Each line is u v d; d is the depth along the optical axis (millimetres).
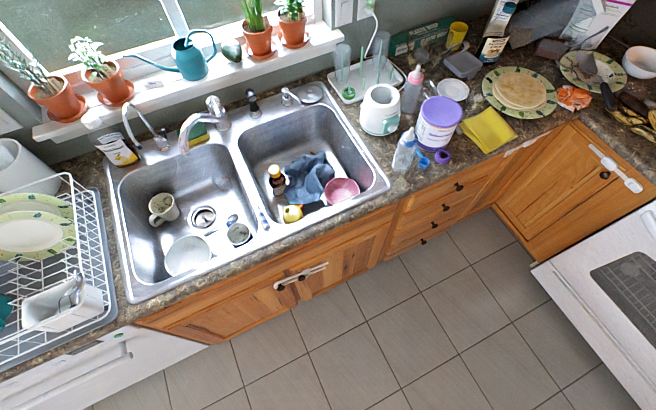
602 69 1279
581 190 1353
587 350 1630
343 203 1026
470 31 1439
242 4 1008
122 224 1003
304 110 1236
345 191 1271
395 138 1153
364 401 1540
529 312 1725
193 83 1075
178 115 1197
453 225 1973
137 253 994
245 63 1119
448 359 1621
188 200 1270
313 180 1228
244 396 1558
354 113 1214
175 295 899
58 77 962
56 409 1278
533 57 1349
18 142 956
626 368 1428
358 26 1241
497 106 1189
